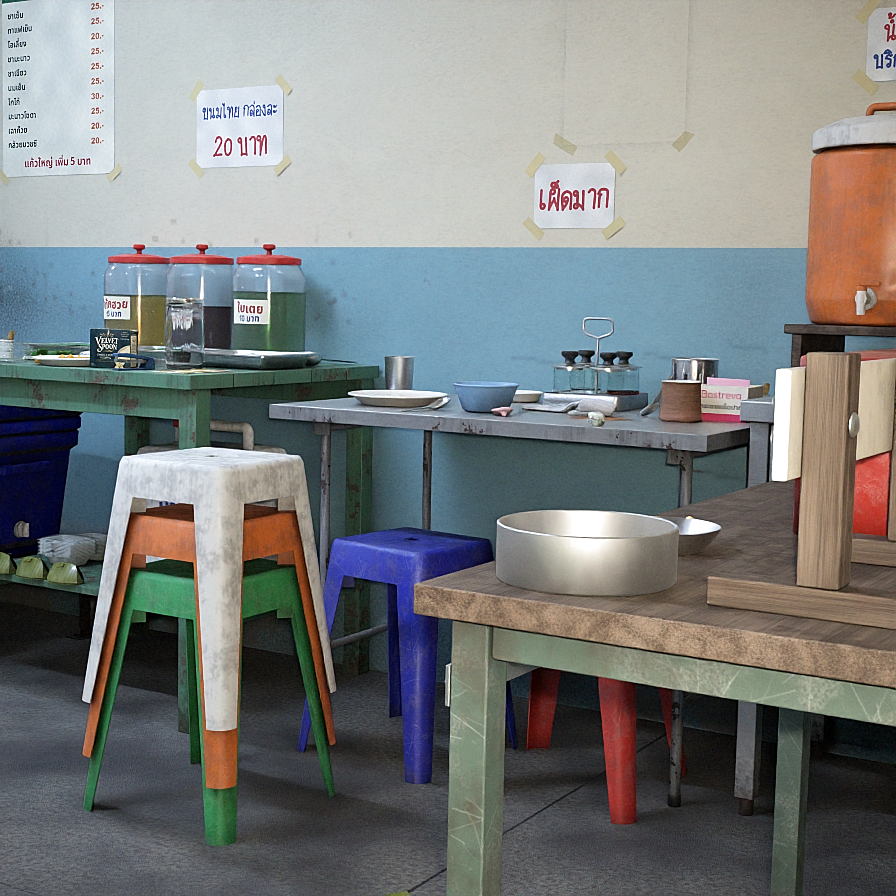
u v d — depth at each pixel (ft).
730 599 3.149
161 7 13.264
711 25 10.571
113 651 8.959
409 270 12.083
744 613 3.105
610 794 9.023
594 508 11.360
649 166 10.905
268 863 8.262
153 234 13.520
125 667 12.482
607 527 3.636
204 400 10.443
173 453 9.151
